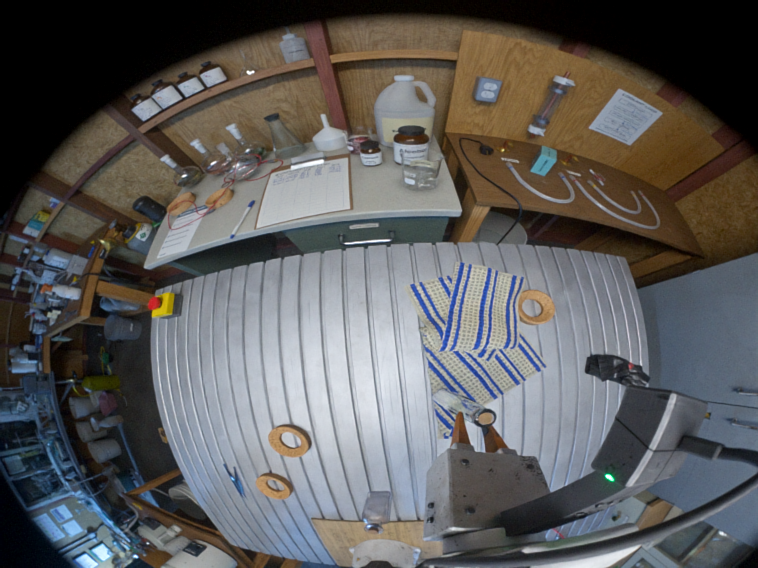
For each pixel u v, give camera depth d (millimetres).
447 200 425
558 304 450
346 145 435
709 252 420
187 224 424
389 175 429
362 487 433
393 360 445
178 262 536
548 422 439
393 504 431
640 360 447
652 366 551
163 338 447
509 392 442
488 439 220
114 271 942
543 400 446
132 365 1255
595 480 62
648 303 544
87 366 1251
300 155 436
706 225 361
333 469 435
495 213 934
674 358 457
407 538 415
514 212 1076
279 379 443
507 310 444
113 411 1232
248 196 428
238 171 435
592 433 437
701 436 303
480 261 466
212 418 439
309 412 446
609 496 51
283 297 450
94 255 395
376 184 427
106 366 1230
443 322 431
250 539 425
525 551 50
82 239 406
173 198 560
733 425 191
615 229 864
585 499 60
